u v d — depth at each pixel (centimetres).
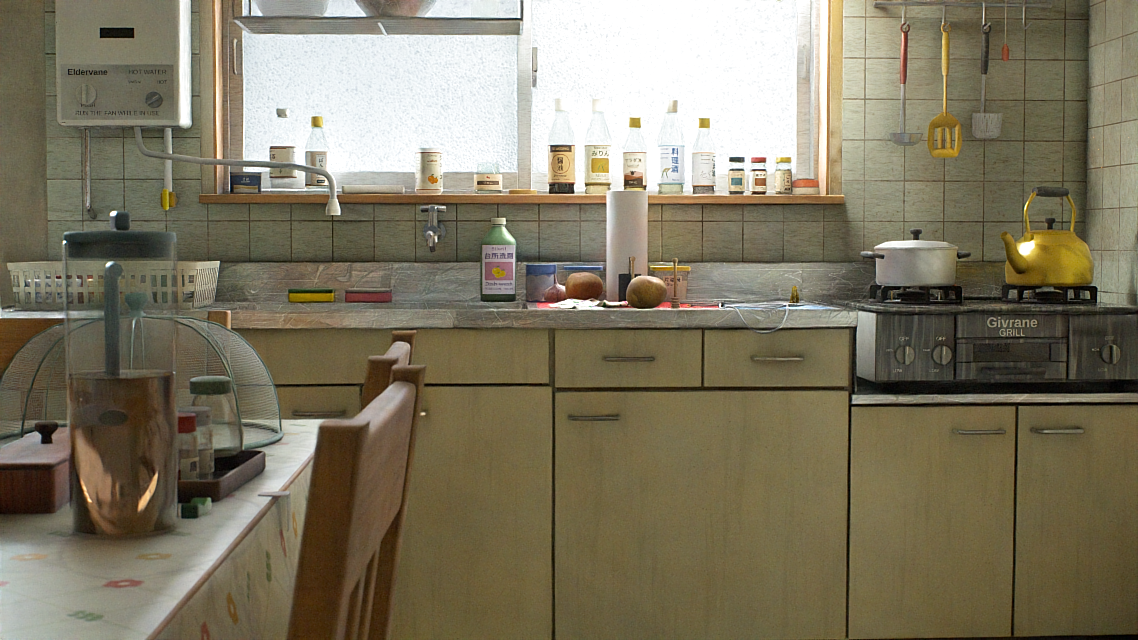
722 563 311.1
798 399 310.0
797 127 374.4
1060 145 363.7
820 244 362.3
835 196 358.7
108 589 101.7
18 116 352.4
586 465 308.7
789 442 310.4
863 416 310.8
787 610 312.3
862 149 361.5
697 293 358.9
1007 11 361.3
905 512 312.4
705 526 310.5
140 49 339.5
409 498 307.4
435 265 355.7
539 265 348.9
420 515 307.7
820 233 362.1
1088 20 362.1
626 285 331.6
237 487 142.1
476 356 306.6
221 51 360.8
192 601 101.5
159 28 339.4
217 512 130.8
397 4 330.0
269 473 152.9
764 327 307.4
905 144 353.0
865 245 362.8
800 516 311.4
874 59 360.5
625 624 310.9
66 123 340.0
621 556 310.1
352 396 305.7
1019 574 314.2
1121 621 315.8
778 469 310.6
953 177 362.9
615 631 310.9
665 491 309.8
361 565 92.9
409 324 303.9
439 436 306.9
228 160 334.2
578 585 310.0
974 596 314.0
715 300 358.7
